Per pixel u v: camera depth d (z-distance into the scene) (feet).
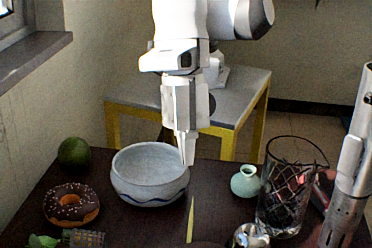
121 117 4.628
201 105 1.999
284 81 8.626
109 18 3.797
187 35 1.897
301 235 2.145
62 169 2.642
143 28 5.243
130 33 4.629
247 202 2.405
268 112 8.913
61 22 2.795
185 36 1.895
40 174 2.644
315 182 2.490
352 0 7.523
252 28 2.030
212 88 3.682
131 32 4.668
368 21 7.673
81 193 2.238
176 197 2.313
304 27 7.971
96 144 3.814
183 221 2.240
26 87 2.346
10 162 2.226
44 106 2.625
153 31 5.889
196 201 2.404
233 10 2.020
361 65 8.161
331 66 8.287
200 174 2.657
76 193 2.256
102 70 3.777
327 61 8.247
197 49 1.888
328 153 7.424
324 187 2.548
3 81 1.969
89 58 3.391
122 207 2.327
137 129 5.505
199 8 1.913
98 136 3.854
